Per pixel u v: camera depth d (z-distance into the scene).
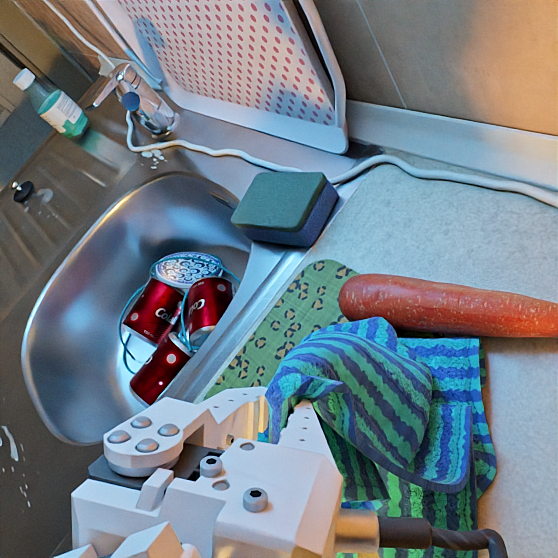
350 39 0.414
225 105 0.664
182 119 0.742
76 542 0.125
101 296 0.761
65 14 0.937
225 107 0.666
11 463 0.542
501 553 0.131
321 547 0.112
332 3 0.390
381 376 0.258
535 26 0.287
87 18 0.864
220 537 0.110
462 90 0.375
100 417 0.646
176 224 0.767
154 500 0.122
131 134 0.806
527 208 0.362
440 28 0.337
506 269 0.347
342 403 0.204
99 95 0.637
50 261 0.741
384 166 0.461
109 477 0.133
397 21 0.359
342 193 0.473
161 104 0.718
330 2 0.391
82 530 0.121
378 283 0.345
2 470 0.544
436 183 0.419
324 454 0.142
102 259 0.746
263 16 0.440
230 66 0.566
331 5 0.393
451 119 0.409
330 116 0.495
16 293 0.755
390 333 0.321
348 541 0.132
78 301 0.738
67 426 0.564
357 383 0.243
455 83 0.373
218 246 0.776
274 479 0.129
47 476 0.500
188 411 0.157
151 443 0.134
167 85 0.749
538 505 0.269
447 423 0.285
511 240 0.356
